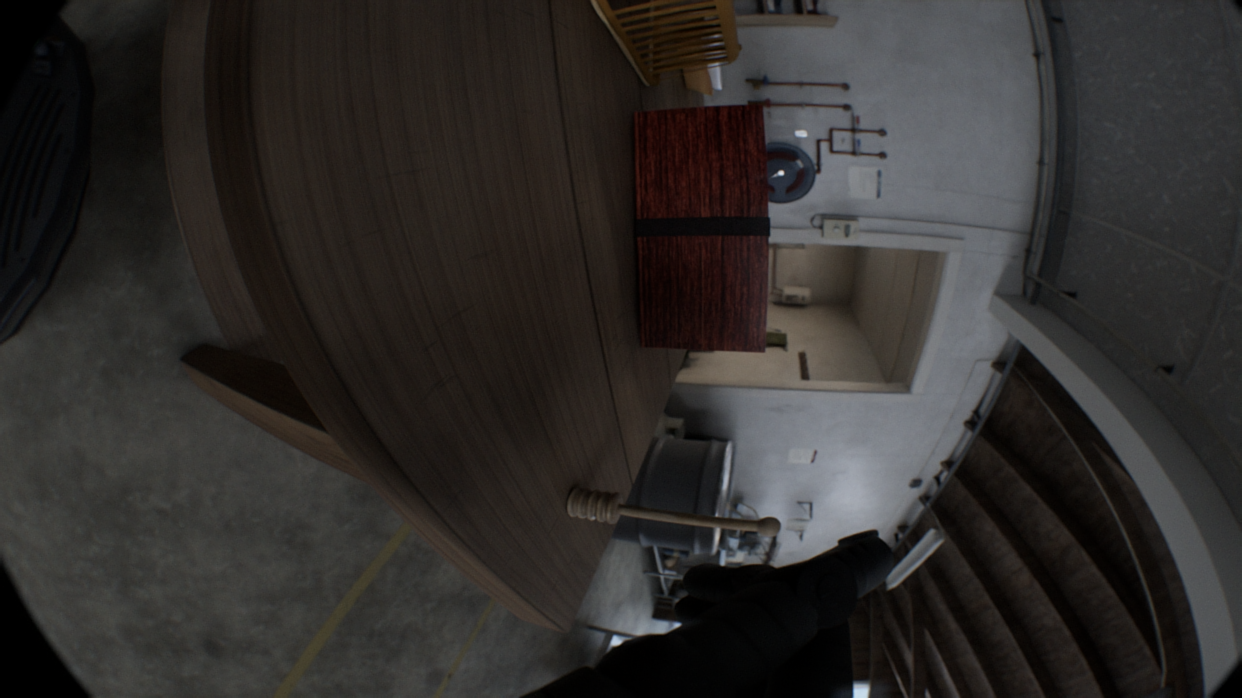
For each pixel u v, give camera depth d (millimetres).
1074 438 1346
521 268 151
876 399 2629
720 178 254
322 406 88
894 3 1227
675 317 290
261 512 530
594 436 231
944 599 2407
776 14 1360
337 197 70
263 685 284
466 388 123
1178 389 576
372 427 85
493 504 134
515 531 147
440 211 105
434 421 108
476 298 126
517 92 129
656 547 3396
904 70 1462
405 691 709
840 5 1339
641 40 266
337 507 747
